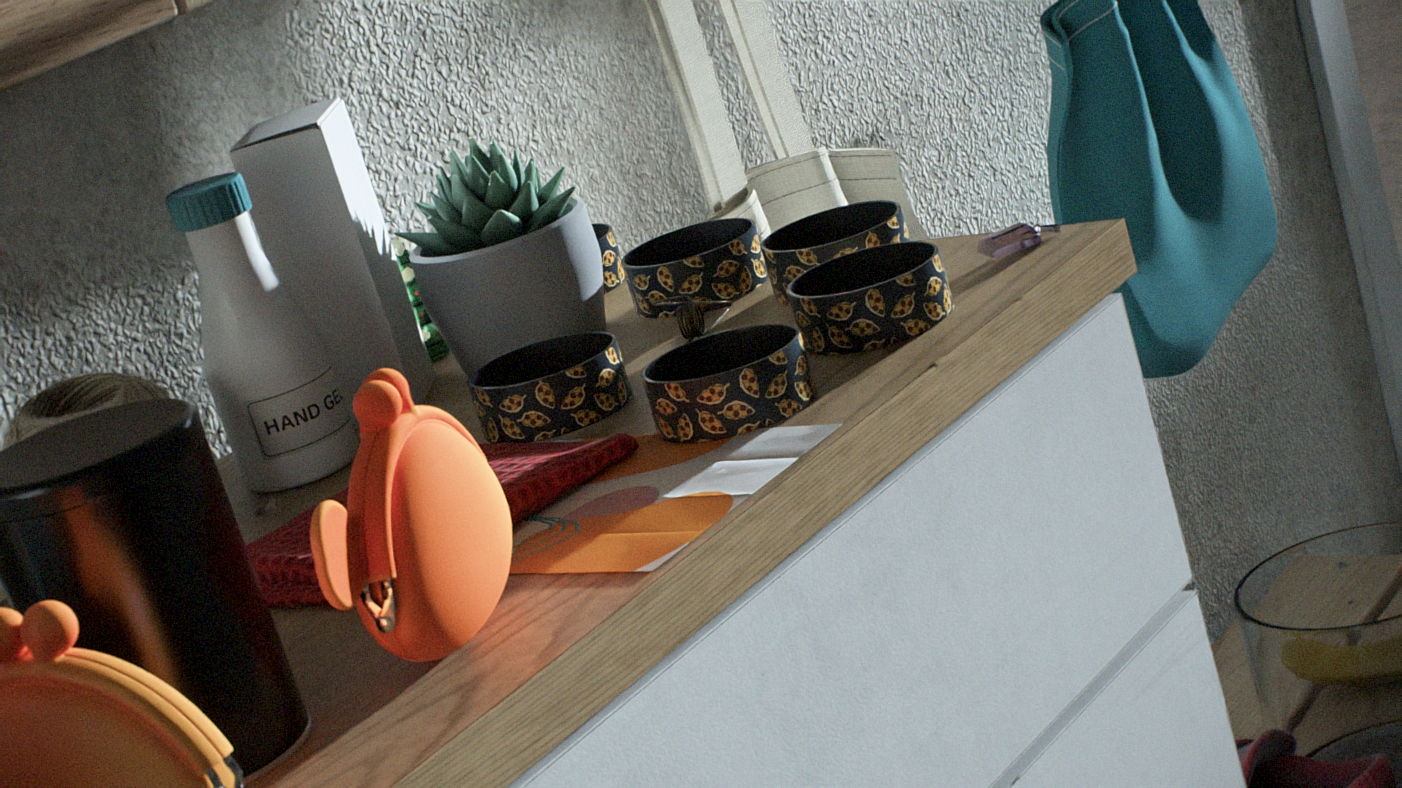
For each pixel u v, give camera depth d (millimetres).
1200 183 1849
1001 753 1090
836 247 1180
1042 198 1842
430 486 890
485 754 853
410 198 1367
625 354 1207
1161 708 1193
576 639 893
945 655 1061
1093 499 1154
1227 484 2034
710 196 1466
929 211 1734
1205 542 2004
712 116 1460
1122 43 1768
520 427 1115
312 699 912
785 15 1621
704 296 1235
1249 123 1919
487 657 901
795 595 986
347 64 1336
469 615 898
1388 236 2242
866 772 1017
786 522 980
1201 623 1225
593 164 1478
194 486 843
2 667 776
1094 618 1151
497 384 1160
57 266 1193
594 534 985
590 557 962
